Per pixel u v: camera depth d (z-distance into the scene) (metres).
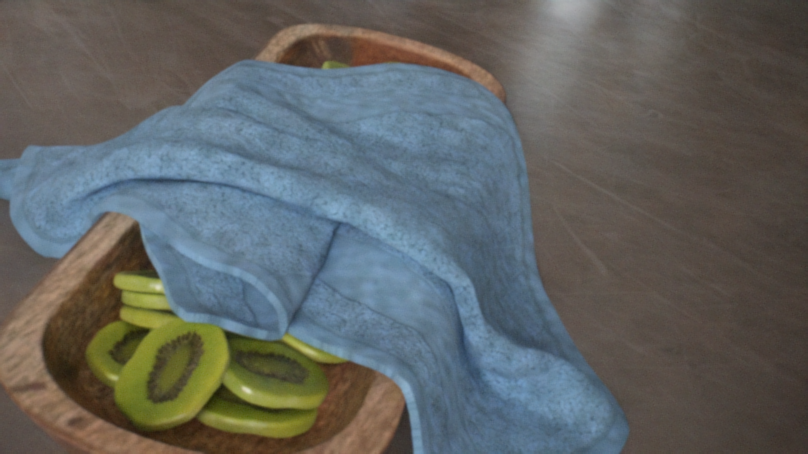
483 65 1.075
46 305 0.532
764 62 1.257
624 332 0.723
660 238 0.845
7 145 0.767
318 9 1.114
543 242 0.803
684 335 0.735
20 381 0.484
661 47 1.229
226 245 0.583
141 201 0.604
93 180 0.636
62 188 0.646
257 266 0.564
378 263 0.607
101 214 0.627
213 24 1.025
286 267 0.571
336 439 0.493
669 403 0.667
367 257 0.611
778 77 1.222
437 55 0.911
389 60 0.912
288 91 0.794
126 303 0.570
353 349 0.546
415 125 0.775
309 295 0.585
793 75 1.239
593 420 0.624
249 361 0.536
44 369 0.493
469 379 0.620
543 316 0.710
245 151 0.636
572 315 0.728
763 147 1.041
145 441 0.468
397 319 0.571
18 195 0.683
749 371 0.714
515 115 0.988
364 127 0.770
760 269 0.835
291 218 0.612
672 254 0.827
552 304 0.735
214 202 0.611
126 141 0.694
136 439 0.468
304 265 0.580
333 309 0.578
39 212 0.653
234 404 0.529
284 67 0.820
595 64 1.140
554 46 1.161
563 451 0.603
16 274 0.645
